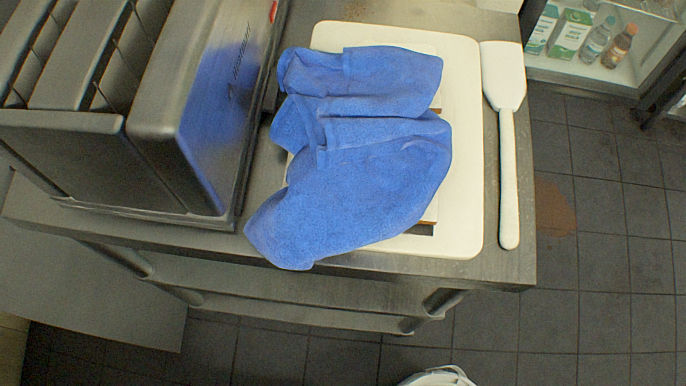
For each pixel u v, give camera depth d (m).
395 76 0.459
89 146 0.295
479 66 0.526
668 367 1.224
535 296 1.327
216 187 0.375
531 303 1.319
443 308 0.715
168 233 0.460
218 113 0.356
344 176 0.424
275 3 0.484
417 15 0.571
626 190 1.461
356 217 0.410
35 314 0.594
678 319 1.283
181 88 0.285
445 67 0.524
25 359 1.225
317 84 0.473
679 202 1.444
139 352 1.255
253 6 0.408
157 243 0.457
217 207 0.393
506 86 0.517
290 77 0.472
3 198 0.513
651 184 1.470
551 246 1.385
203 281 0.822
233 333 1.285
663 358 1.236
